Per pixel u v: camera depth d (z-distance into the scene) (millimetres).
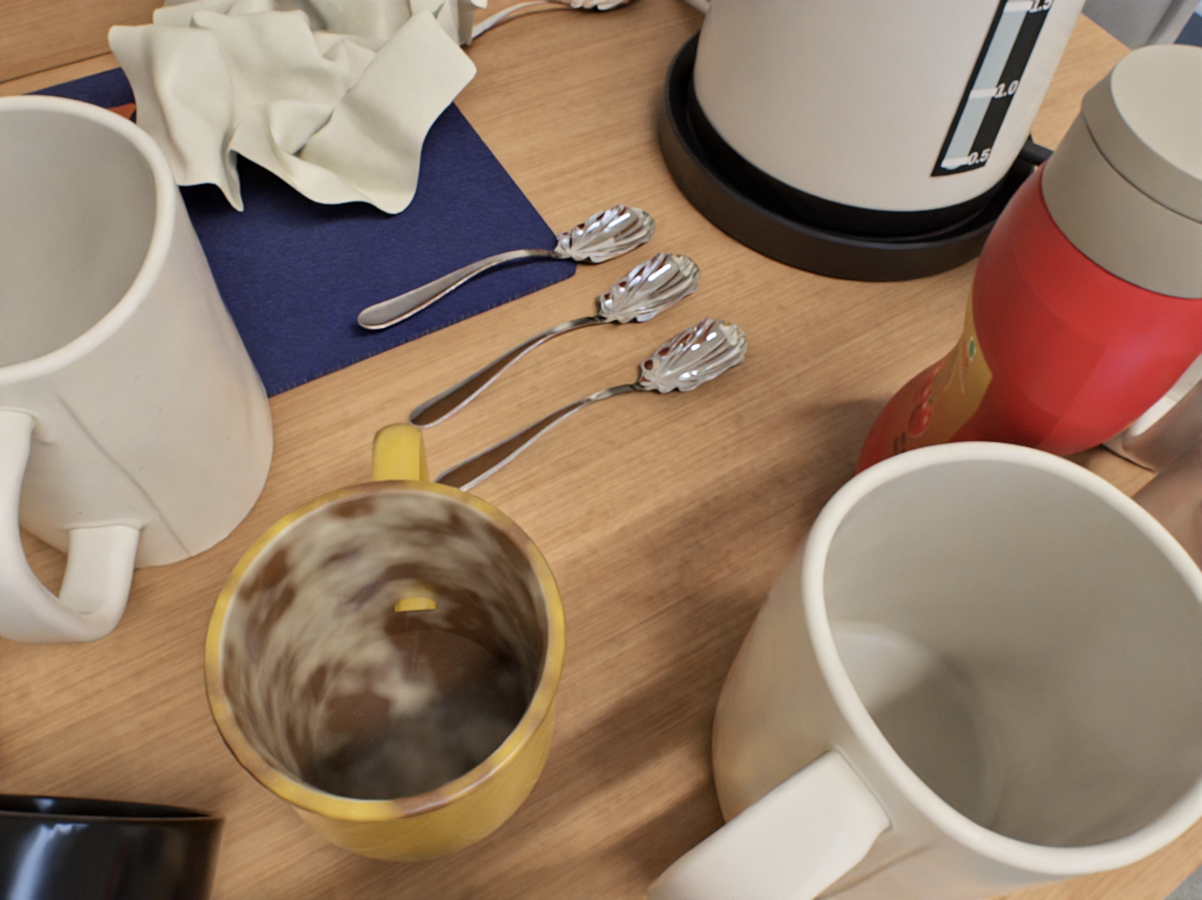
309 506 220
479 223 397
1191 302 198
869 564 264
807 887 169
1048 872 164
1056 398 212
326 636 271
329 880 261
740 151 390
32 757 272
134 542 275
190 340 246
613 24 489
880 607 291
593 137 438
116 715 280
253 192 397
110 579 266
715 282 395
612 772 283
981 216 405
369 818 185
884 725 289
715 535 330
